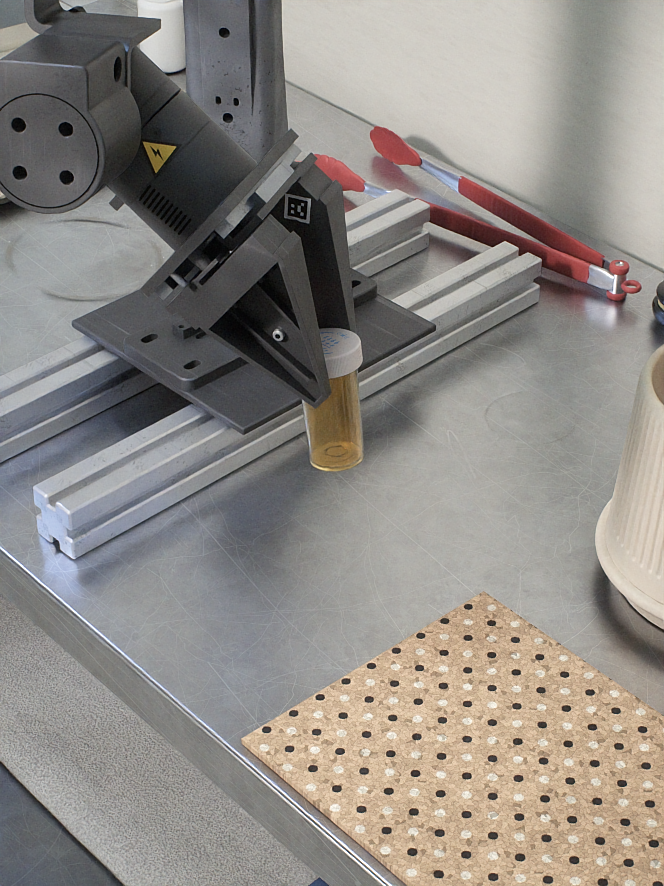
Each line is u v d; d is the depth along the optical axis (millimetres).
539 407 1360
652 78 1470
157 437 1261
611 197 1556
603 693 1112
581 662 1134
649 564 1139
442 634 1154
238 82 1204
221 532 1242
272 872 1826
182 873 1825
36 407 1303
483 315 1432
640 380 1130
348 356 969
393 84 1714
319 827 1035
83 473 1227
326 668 1136
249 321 960
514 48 1575
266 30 1185
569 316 1461
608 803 1041
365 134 1714
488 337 1436
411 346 1393
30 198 869
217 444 1270
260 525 1248
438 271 1516
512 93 1598
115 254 1537
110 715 2002
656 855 1010
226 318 961
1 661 2071
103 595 1190
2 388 1308
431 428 1339
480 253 1540
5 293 1487
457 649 1143
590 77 1521
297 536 1239
